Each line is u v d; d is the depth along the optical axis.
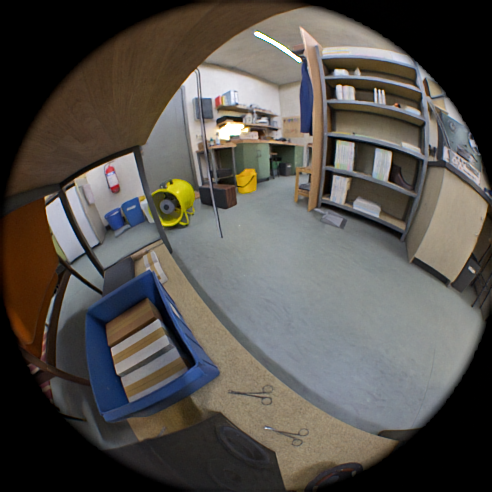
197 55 0.075
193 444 0.054
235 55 1.036
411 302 0.441
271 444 0.122
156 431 0.117
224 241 1.050
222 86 1.663
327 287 0.651
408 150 0.496
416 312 0.384
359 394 0.235
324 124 0.932
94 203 1.281
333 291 0.626
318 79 0.639
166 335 0.303
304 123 0.951
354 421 0.153
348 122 0.922
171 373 0.219
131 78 0.068
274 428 0.161
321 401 0.263
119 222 1.519
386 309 0.473
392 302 0.489
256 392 0.247
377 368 0.285
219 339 0.377
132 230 1.417
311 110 0.814
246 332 0.518
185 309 0.464
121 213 1.690
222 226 1.242
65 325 0.371
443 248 0.372
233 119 2.165
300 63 1.168
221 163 2.534
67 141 0.092
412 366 0.200
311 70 0.542
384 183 0.815
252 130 2.577
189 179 2.295
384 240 0.913
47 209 0.499
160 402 0.128
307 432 0.135
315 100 0.750
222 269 0.818
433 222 0.411
